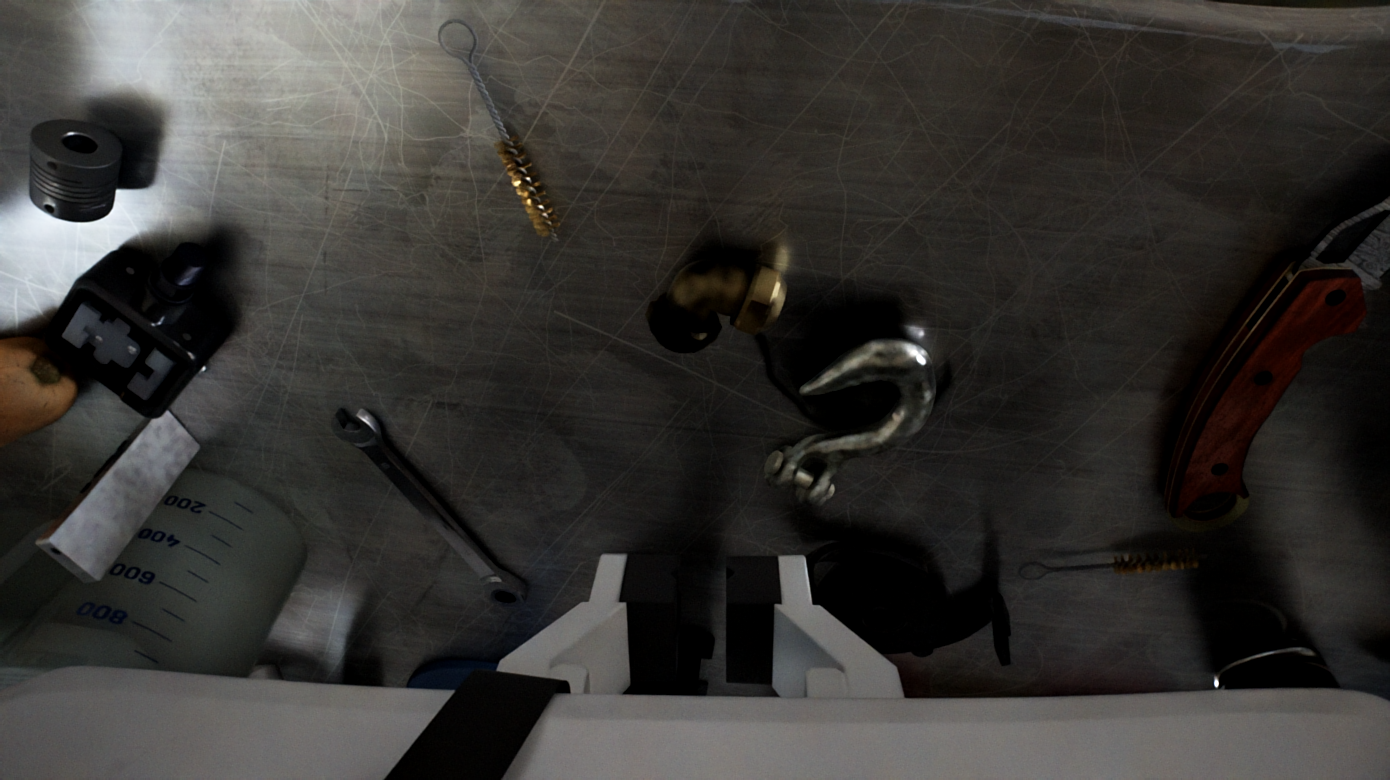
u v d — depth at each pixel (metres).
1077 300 0.328
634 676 0.151
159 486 0.416
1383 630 0.430
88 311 0.355
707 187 0.317
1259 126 0.276
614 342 0.369
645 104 0.300
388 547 0.482
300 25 0.295
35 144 0.306
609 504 0.436
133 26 0.300
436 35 0.292
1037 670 0.483
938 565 0.435
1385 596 0.413
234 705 0.108
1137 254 0.313
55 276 0.384
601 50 0.289
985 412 0.369
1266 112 0.273
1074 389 0.355
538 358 0.380
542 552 0.468
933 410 0.372
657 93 0.297
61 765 0.099
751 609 0.144
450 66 0.299
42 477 0.487
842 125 0.296
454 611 0.515
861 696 0.121
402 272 0.359
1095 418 0.364
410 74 0.302
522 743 0.101
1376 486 0.369
